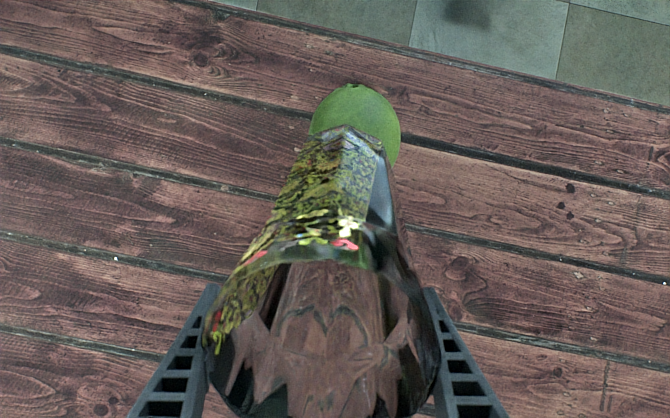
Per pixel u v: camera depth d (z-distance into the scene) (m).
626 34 1.492
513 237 0.558
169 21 0.544
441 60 0.560
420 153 0.555
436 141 0.557
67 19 0.538
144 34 0.543
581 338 0.560
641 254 0.566
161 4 0.544
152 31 0.543
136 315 0.534
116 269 0.534
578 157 0.565
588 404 0.558
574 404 0.557
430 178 0.555
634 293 0.564
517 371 0.555
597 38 1.487
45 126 0.534
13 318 0.527
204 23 0.546
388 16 1.454
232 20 0.548
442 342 0.257
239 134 0.545
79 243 0.533
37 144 0.533
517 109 0.563
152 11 0.544
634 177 0.568
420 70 0.558
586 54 1.484
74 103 0.536
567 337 0.559
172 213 0.539
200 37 0.546
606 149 0.567
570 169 0.564
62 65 0.537
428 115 0.557
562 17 1.483
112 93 0.539
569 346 0.559
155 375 0.239
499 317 0.555
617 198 0.566
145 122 0.540
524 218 0.560
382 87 0.555
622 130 0.569
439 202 0.555
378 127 0.494
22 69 0.534
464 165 0.558
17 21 0.536
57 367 0.528
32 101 0.534
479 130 0.560
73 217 0.533
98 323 0.531
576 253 0.562
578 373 0.558
